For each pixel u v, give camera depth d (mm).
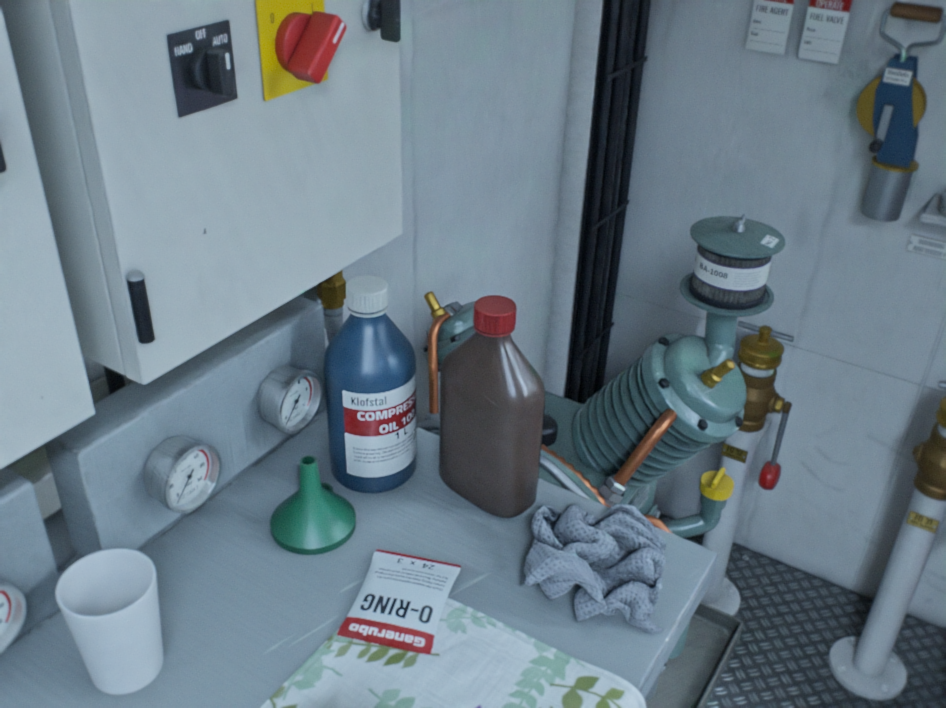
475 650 812
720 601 2059
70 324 573
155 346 639
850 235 1763
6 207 513
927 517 1668
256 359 894
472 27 1397
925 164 1638
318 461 1026
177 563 891
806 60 1668
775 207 1818
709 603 2051
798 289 1867
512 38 1505
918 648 1982
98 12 523
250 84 639
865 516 2013
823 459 2007
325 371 929
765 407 1756
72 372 586
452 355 915
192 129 607
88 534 799
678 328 2059
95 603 777
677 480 2249
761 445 2076
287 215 713
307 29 648
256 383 905
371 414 923
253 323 921
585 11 1646
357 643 815
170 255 625
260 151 667
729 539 1954
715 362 1256
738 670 1920
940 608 2014
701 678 1573
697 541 2238
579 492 1155
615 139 1823
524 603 861
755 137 1779
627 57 1781
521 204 1716
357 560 901
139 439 795
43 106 562
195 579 875
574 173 1803
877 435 1915
